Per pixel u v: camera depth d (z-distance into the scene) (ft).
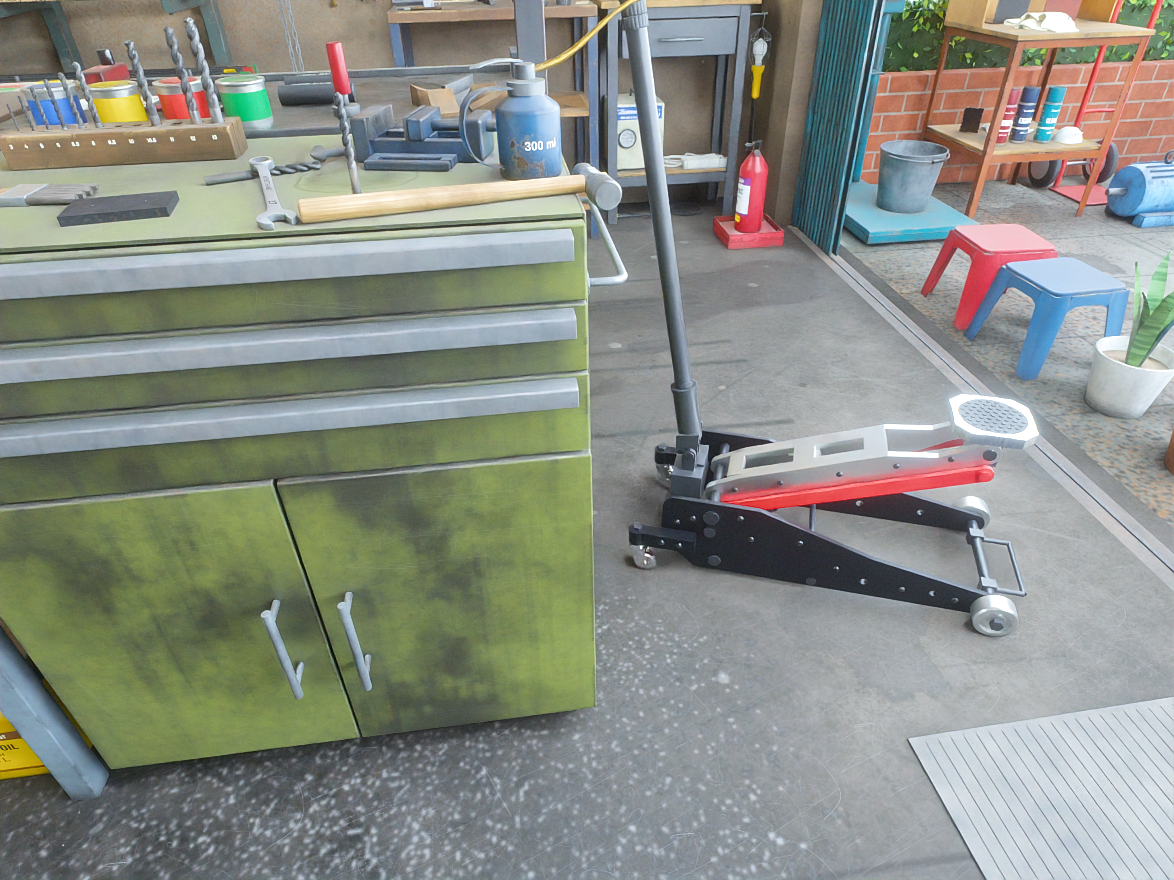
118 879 3.378
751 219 9.721
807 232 9.893
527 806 3.623
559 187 2.530
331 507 2.879
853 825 3.518
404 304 2.441
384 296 2.416
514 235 2.323
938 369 7.039
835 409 6.499
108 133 2.923
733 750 3.847
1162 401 6.509
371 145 2.925
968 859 3.382
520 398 2.613
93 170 2.944
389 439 2.740
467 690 3.645
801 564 4.644
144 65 9.518
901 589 4.538
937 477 4.262
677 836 3.491
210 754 3.666
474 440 2.794
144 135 2.944
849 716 3.998
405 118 2.836
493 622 3.384
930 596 4.522
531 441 2.832
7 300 2.262
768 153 10.317
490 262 2.309
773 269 9.125
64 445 2.480
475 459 2.847
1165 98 11.587
